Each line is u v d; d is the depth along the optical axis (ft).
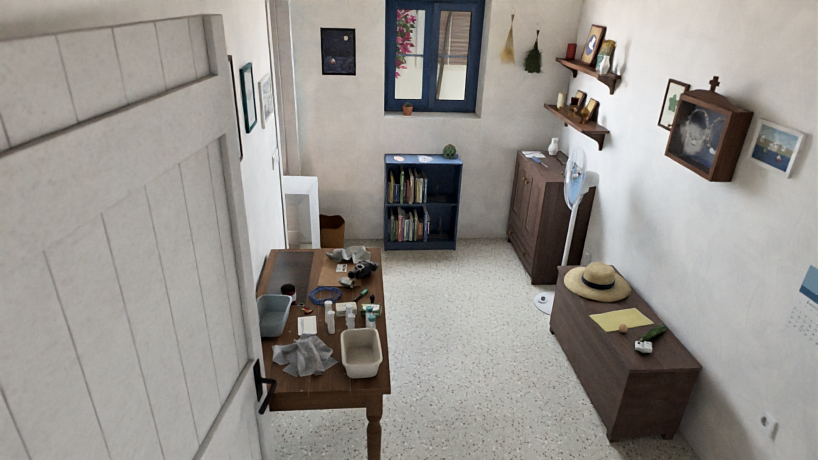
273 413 8.973
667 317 9.291
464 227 15.250
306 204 11.631
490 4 12.702
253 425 5.106
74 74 2.364
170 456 3.495
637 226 10.279
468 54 13.792
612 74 10.970
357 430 8.702
